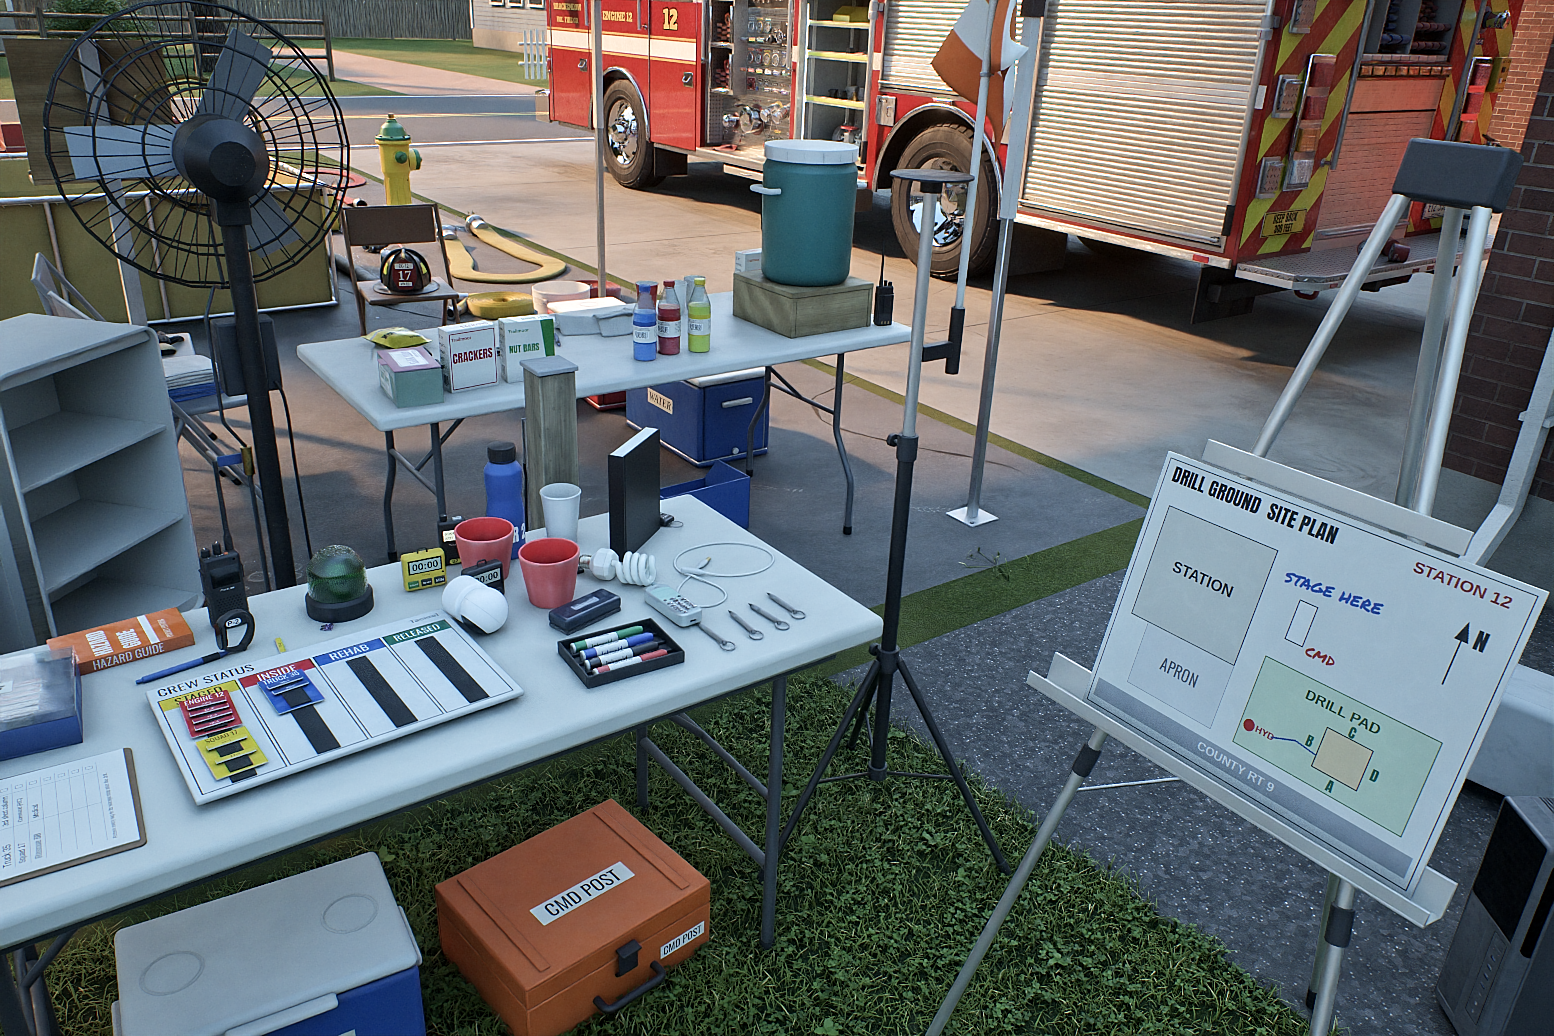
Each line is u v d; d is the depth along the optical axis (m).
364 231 5.320
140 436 3.086
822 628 1.971
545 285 5.886
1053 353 6.356
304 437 4.748
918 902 2.402
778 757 2.080
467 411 2.986
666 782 2.739
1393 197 1.419
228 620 1.889
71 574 2.926
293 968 1.803
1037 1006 2.162
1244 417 5.449
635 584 2.093
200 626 1.899
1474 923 2.091
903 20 7.706
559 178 11.741
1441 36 6.691
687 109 10.009
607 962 2.072
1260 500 1.541
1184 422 5.348
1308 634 1.485
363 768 1.570
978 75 2.167
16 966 1.702
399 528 3.981
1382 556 1.416
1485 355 3.755
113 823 1.441
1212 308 6.460
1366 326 7.210
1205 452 1.604
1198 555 1.609
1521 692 2.946
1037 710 3.085
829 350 3.643
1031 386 5.776
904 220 8.096
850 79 8.998
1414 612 1.385
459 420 3.387
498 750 1.624
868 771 2.529
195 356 3.908
